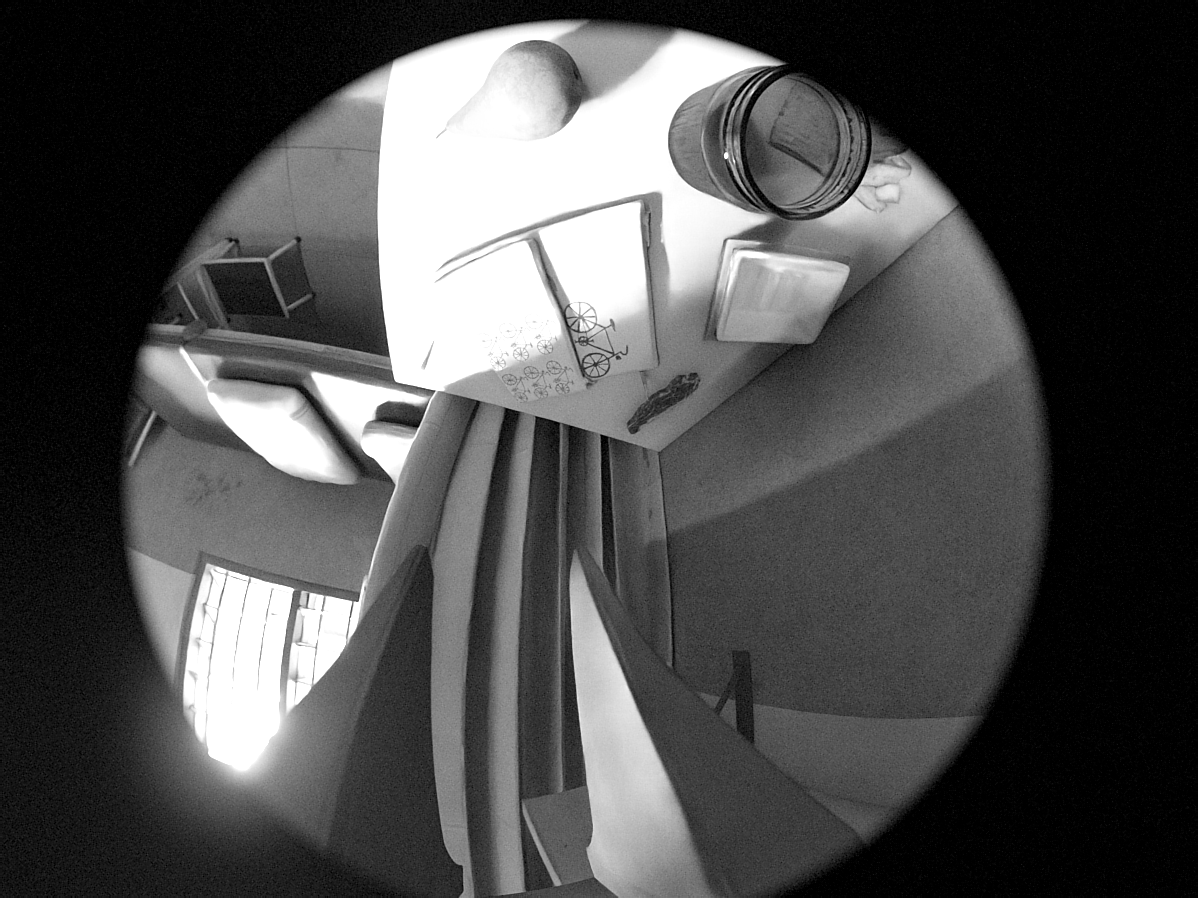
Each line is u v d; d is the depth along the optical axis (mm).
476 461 345
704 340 263
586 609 51
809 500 225
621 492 445
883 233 114
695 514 373
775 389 279
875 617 143
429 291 203
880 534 157
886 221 104
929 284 107
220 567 494
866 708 119
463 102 72
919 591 117
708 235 164
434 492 304
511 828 158
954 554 98
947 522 107
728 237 162
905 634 116
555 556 389
